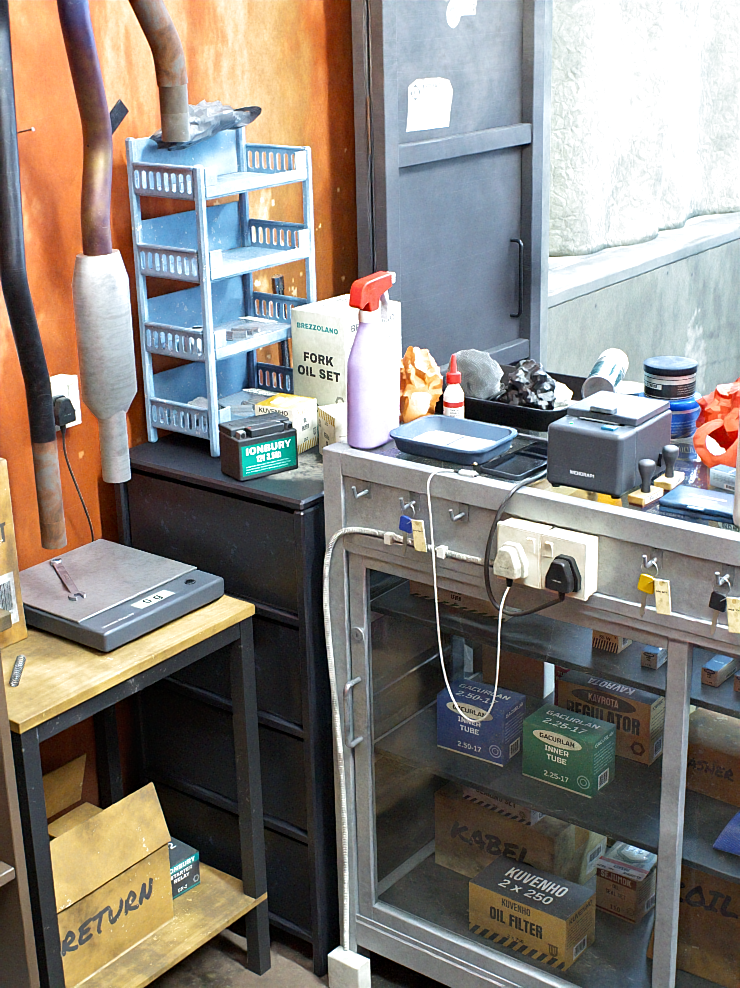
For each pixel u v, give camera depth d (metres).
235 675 2.523
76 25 1.986
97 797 2.865
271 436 2.501
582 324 4.012
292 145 2.956
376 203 2.954
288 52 2.896
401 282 3.074
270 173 2.730
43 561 2.642
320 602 2.486
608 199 4.072
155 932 2.578
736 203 4.634
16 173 1.980
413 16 2.937
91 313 2.137
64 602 2.403
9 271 1.985
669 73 4.104
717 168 4.596
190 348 2.577
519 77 3.250
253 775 2.585
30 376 2.069
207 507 2.550
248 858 2.640
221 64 2.759
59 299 2.558
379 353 2.313
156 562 2.552
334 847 2.703
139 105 2.619
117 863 2.466
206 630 2.409
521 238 3.372
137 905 2.526
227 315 2.812
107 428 2.216
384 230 2.960
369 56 2.877
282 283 2.902
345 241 3.145
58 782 2.609
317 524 2.439
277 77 2.885
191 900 2.663
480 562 2.227
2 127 1.965
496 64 3.176
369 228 2.982
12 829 2.153
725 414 2.249
